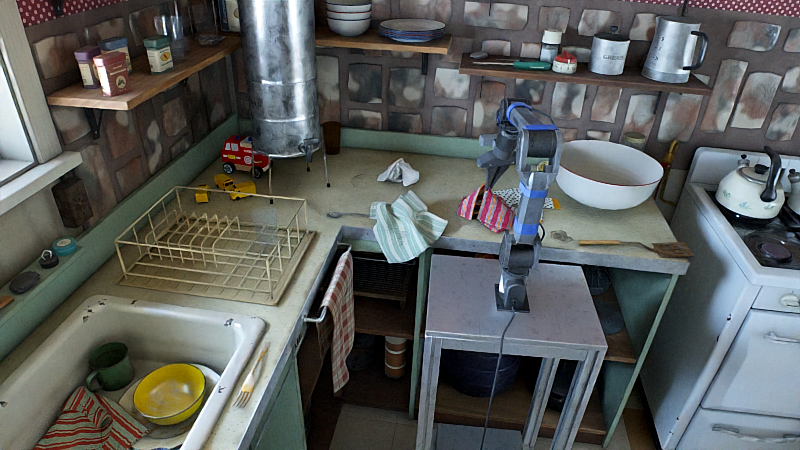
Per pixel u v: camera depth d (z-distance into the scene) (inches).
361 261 83.95
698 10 63.59
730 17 63.38
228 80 78.11
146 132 58.73
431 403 51.00
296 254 55.10
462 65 64.45
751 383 61.57
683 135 71.91
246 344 43.11
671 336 73.44
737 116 69.35
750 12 62.83
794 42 63.37
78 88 45.04
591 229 61.83
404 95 75.10
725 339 59.96
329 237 58.42
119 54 42.76
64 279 47.14
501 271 53.84
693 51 60.61
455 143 77.27
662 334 76.66
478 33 69.33
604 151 69.37
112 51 47.24
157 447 40.28
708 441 68.00
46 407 41.21
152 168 60.56
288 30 54.48
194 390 45.56
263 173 70.12
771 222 64.51
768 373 60.37
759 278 54.06
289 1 53.07
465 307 48.78
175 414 40.96
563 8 65.87
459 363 76.82
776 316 56.63
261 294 49.27
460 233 60.07
